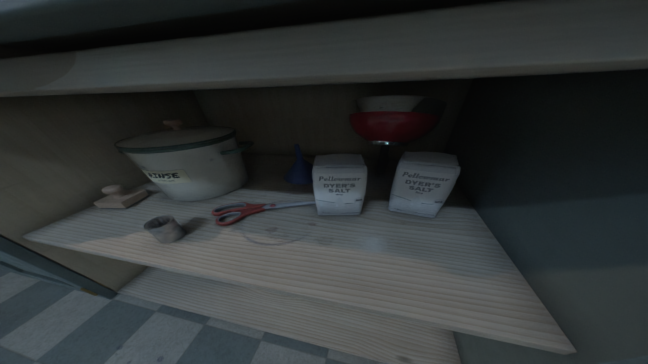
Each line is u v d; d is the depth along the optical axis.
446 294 0.230
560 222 0.210
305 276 0.259
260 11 0.063
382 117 0.382
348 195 0.331
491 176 0.342
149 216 0.398
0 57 0.090
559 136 0.225
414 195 0.332
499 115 0.343
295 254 0.294
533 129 0.263
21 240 0.358
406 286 0.241
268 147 0.733
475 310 0.213
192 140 0.368
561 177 0.216
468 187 0.417
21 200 0.352
